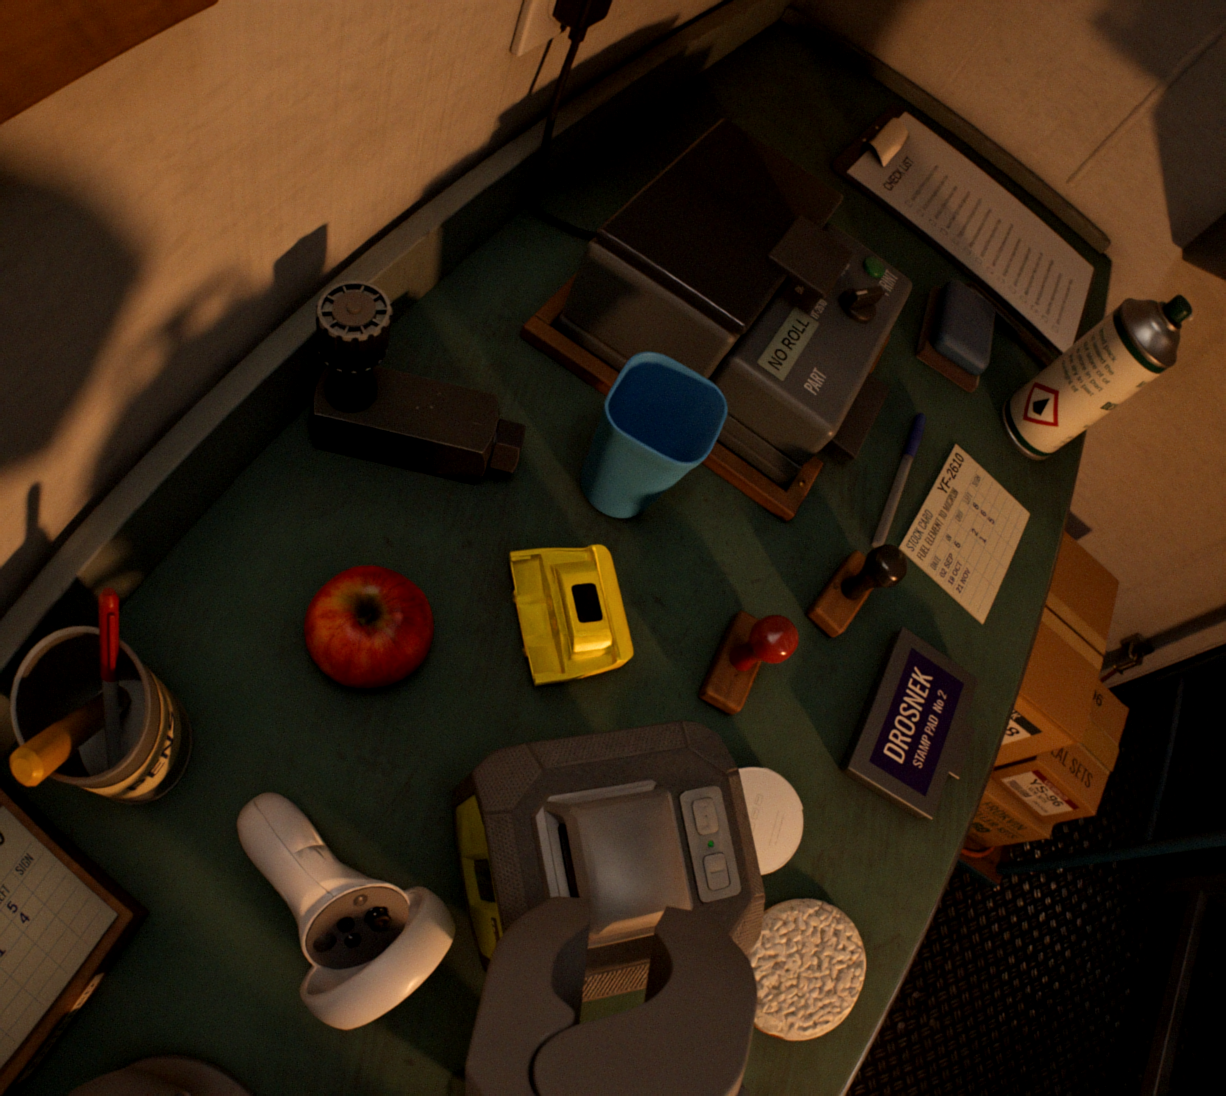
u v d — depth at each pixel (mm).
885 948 463
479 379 539
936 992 1386
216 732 411
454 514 498
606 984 298
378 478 493
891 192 752
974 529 608
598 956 298
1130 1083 1403
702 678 501
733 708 481
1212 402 916
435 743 443
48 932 335
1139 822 1672
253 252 373
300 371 456
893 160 781
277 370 428
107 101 219
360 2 298
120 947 340
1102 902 1560
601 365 552
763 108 758
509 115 522
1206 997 1538
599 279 498
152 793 374
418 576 477
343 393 446
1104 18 665
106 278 282
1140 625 1297
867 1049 435
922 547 586
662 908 285
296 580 455
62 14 169
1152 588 1220
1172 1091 1421
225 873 384
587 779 324
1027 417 637
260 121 304
